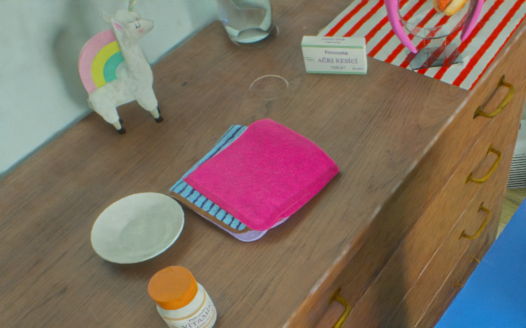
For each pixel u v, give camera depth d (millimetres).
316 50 829
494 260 642
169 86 849
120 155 767
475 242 1419
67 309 631
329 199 720
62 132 806
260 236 685
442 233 1098
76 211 712
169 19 882
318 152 723
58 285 650
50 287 648
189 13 911
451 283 1395
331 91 839
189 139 784
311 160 716
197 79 857
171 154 768
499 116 1093
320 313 734
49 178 744
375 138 782
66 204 719
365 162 757
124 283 650
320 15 950
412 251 974
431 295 1244
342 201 718
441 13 949
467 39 907
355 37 912
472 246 1407
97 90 735
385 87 844
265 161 714
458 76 855
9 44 694
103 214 685
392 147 772
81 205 717
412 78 855
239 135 747
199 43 909
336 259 668
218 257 670
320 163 721
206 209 687
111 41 699
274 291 643
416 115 808
